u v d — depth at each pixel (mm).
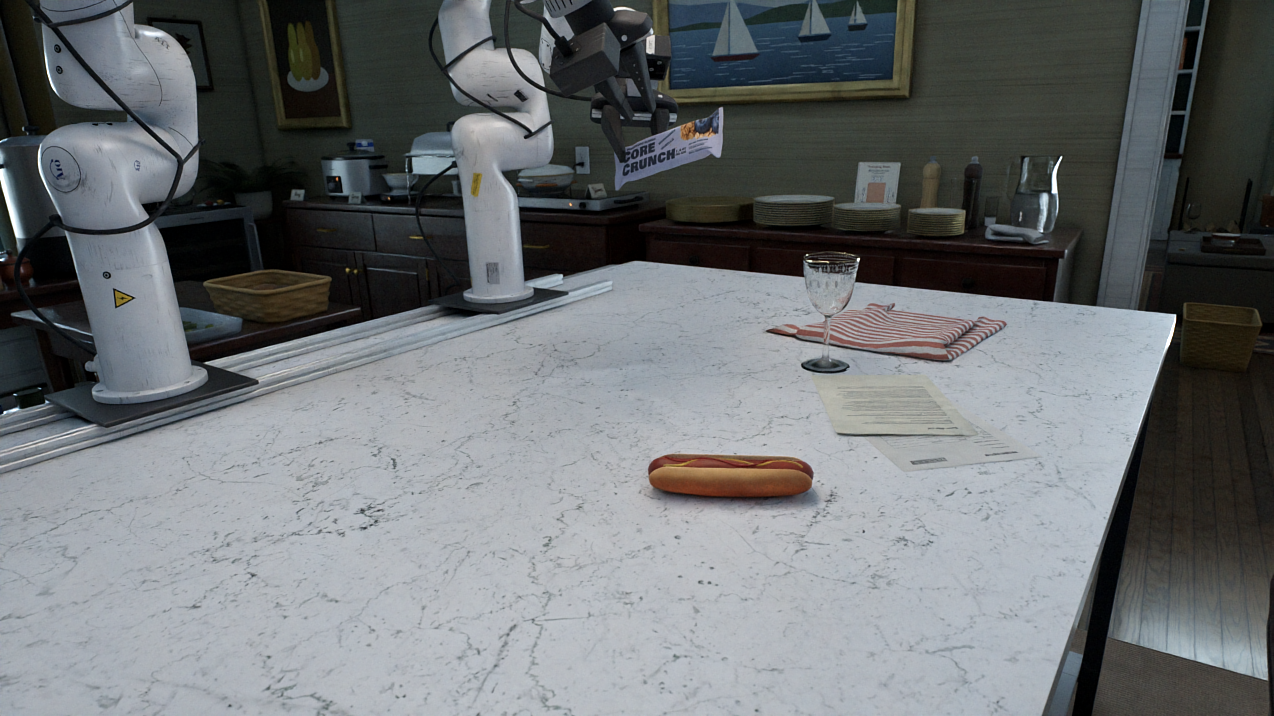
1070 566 595
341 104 4138
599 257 2880
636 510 700
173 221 3726
